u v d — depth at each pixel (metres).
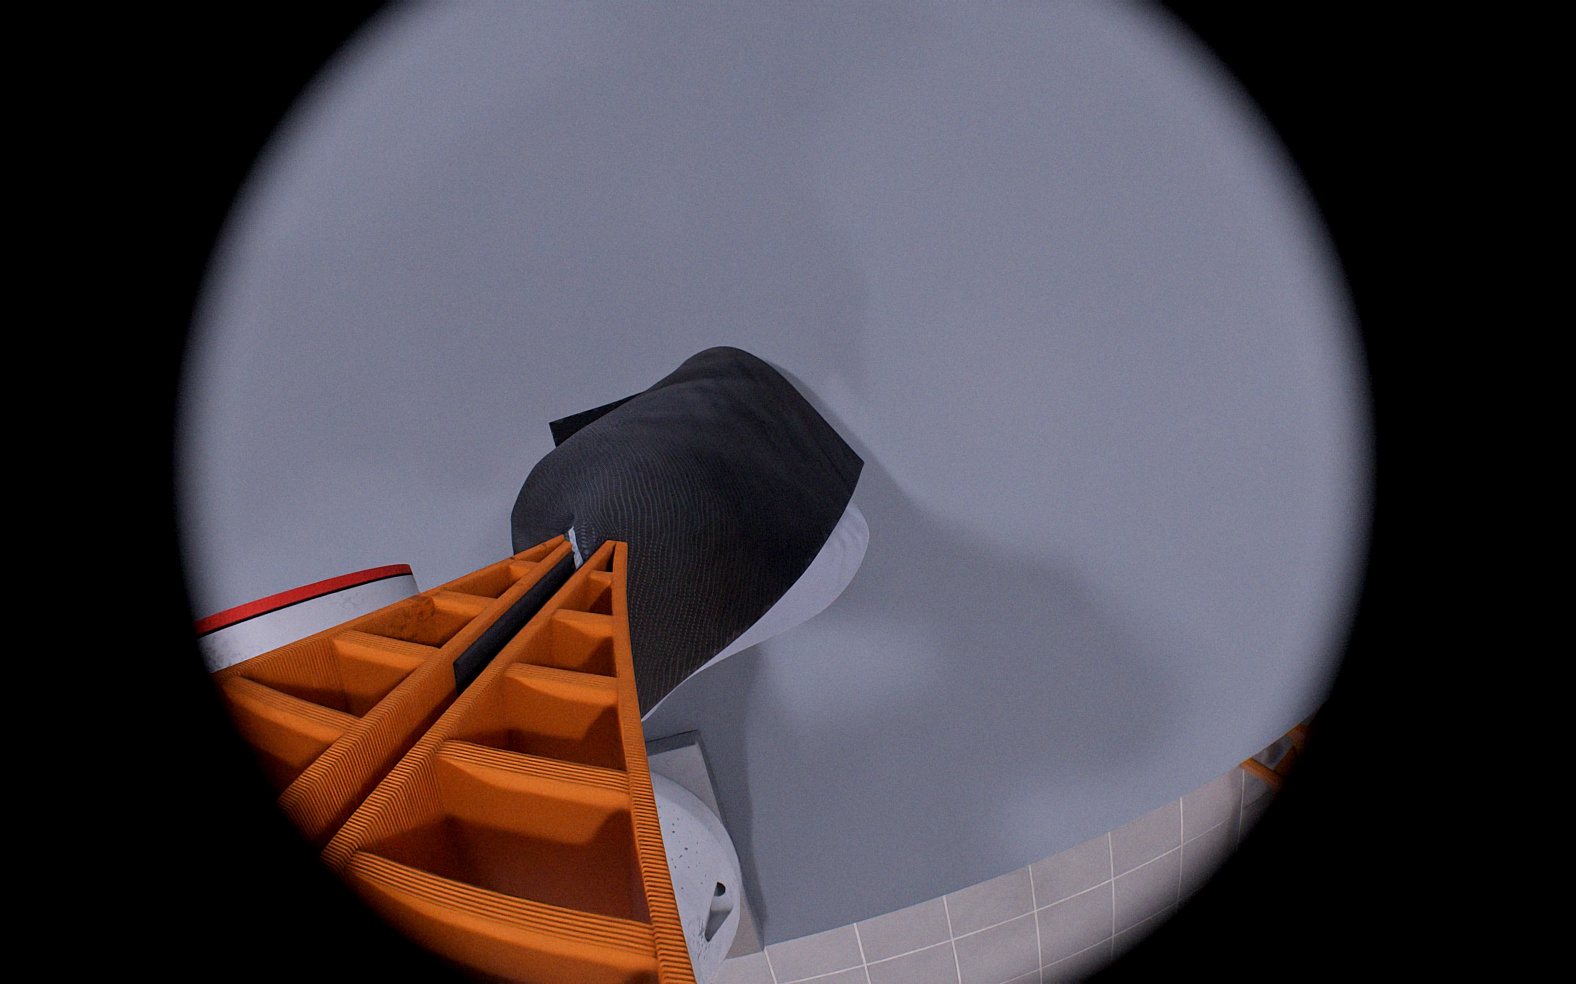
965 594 0.308
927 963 1.048
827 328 0.311
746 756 0.299
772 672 0.302
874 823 0.300
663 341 0.307
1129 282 0.321
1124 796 0.307
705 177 0.312
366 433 0.297
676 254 0.309
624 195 0.309
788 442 0.208
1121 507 0.314
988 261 0.317
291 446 0.294
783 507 0.158
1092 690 0.309
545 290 0.305
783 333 0.310
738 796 0.298
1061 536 0.312
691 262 0.309
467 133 0.307
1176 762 0.310
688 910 0.220
